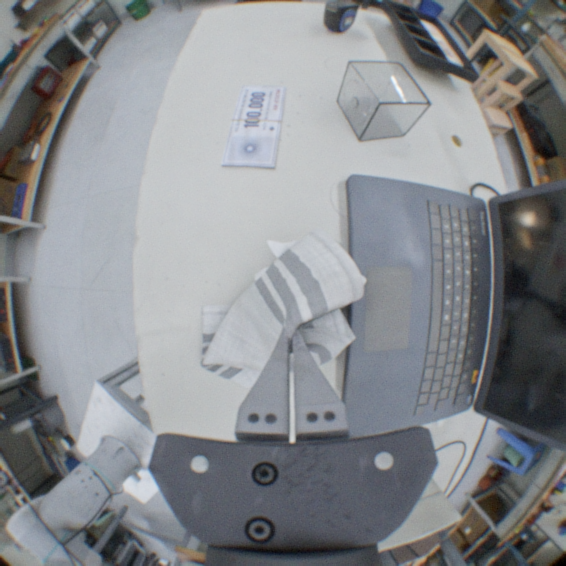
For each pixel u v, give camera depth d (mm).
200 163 241
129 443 403
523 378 149
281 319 146
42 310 1011
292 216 240
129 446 403
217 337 206
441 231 220
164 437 57
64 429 1017
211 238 241
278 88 235
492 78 553
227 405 241
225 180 240
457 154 236
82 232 1003
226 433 242
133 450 403
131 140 997
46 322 1011
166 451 52
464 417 237
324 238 171
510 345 179
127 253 999
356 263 222
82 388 1009
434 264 220
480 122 235
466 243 219
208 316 233
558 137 612
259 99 235
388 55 236
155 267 242
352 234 222
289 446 56
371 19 236
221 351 201
